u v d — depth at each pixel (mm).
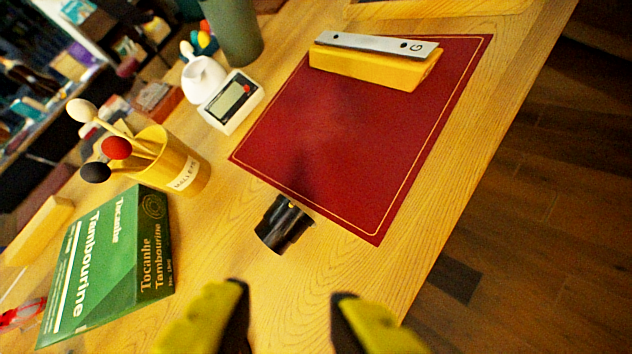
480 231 734
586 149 717
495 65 231
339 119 281
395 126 243
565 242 641
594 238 622
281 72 390
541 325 590
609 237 611
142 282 230
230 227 279
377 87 279
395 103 257
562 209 676
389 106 259
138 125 544
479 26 262
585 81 806
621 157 674
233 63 451
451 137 216
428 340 667
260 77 411
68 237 318
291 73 370
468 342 631
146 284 233
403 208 205
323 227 228
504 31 245
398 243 193
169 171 254
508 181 765
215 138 382
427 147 218
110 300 225
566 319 577
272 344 198
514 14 249
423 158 215
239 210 285
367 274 192
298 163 276
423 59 219
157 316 263
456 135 215
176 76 587
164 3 2907
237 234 269
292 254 229
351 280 195
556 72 861
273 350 196
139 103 530
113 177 455
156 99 497
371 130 254
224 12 348
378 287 185
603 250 605
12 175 2477
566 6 228
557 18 227
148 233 274
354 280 194
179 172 269
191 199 334
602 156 693
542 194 712
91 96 2683
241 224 274
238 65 451
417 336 681
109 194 446
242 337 65
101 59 2775
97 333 290
